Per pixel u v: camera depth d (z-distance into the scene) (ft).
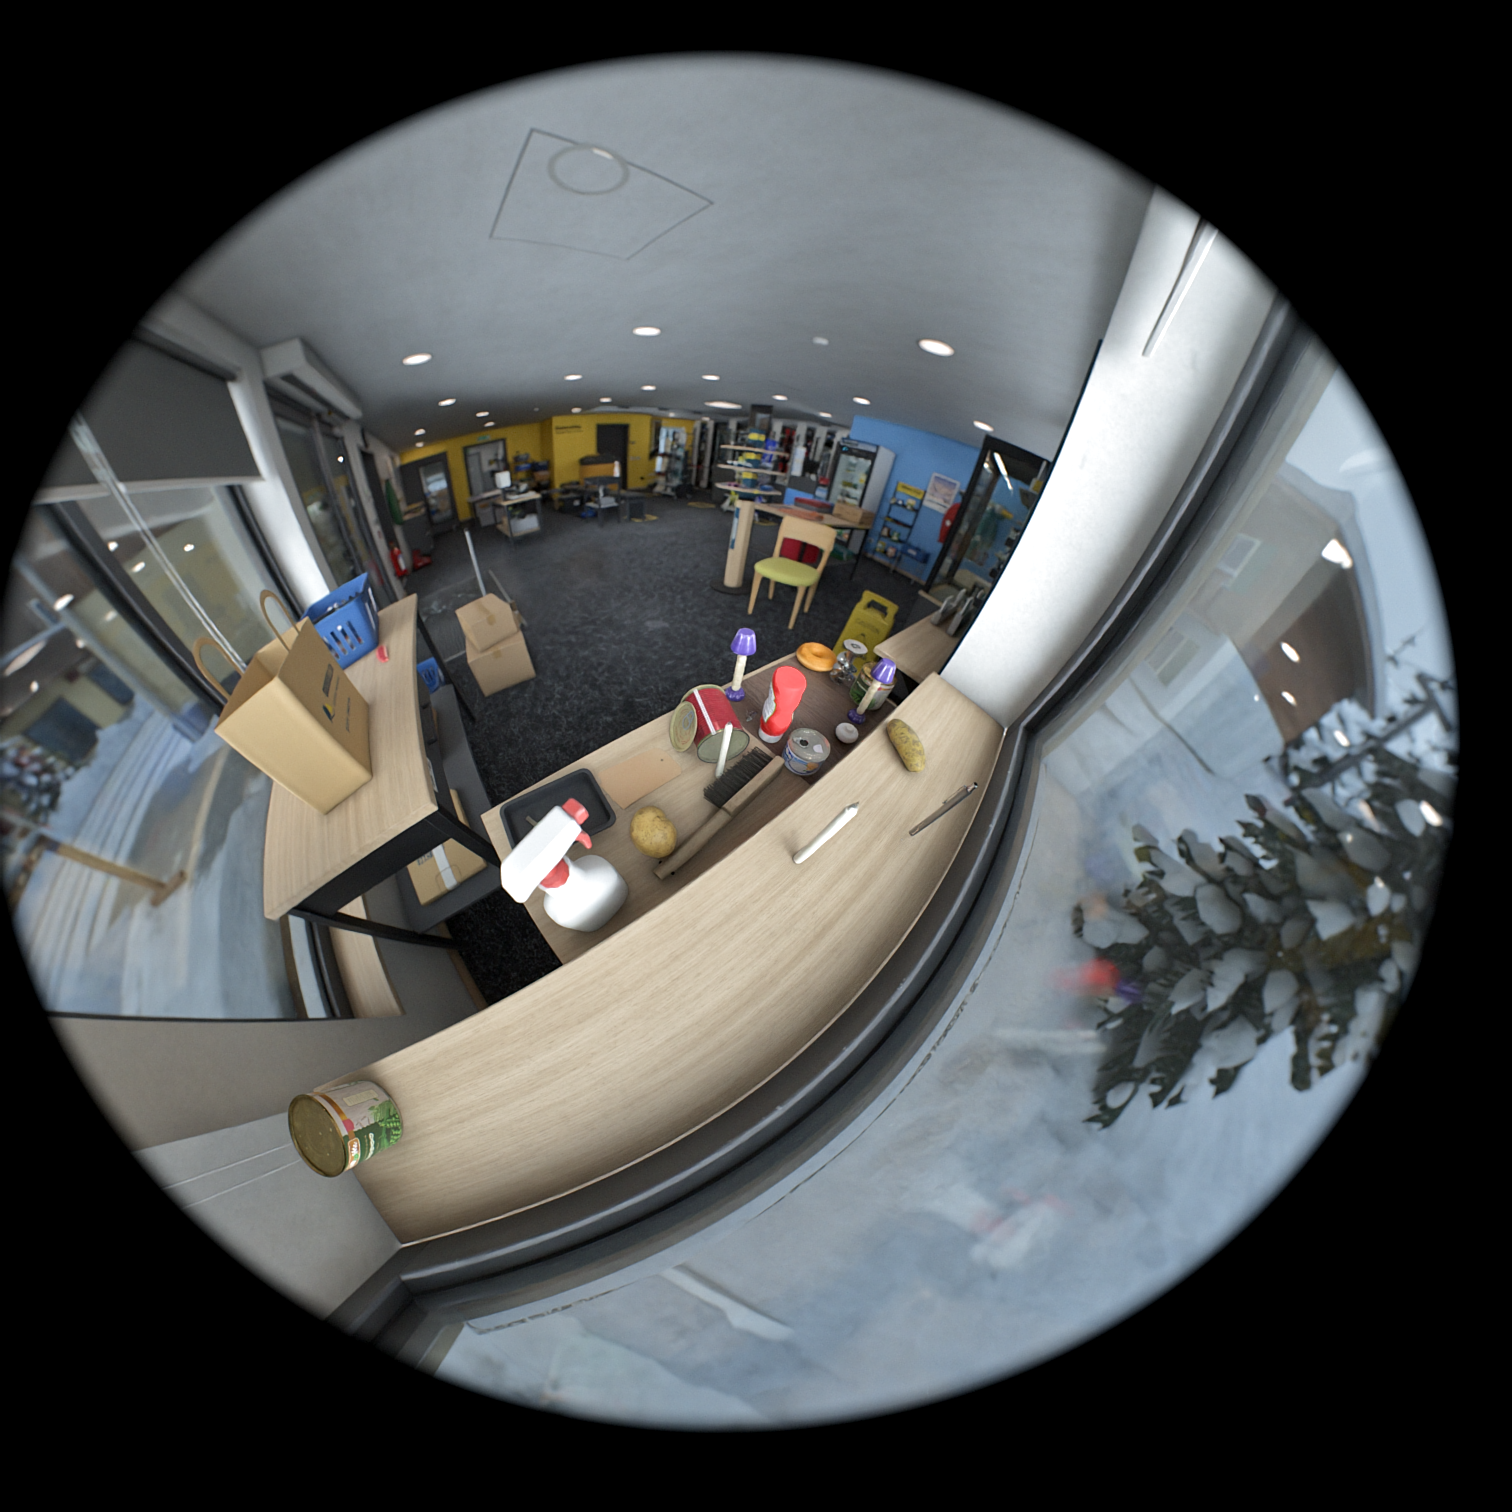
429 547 11.418
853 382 5.298
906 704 1.775
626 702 5.825
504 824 1.393
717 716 1.737
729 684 2.327
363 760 1.341
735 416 20.015
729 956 0.888
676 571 9.870
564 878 0.800
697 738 1.740
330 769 1.073
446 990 2.002
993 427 4.364
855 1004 0.760
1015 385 1.901
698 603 8.466
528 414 11.269
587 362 4.757
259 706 0.557
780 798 1.782
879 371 3.926
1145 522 0.464
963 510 3.463
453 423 7.957
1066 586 1.044
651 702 5.887
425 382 2.649
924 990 0.648
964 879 0.922
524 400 7.812
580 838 0.837
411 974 1.698
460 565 10.386
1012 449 2.171
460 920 3.032
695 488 25.395
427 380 2.597
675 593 8.759
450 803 1.826
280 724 0.698
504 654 5.216
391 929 1.694
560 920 0.943
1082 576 0.932
